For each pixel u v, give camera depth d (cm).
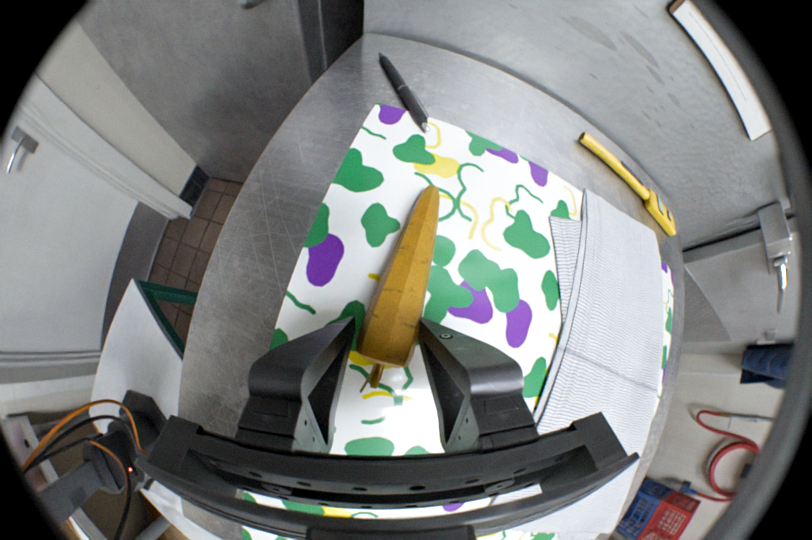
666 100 11.1
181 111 38.3
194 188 89.5
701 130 9.8
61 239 26.4
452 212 16.7
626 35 7.8
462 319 15.8
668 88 9.5
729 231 16.4
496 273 16.5
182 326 87.9
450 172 17.2
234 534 11.1
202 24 14.5
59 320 28.6
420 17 16.8
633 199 20.9
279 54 25.4
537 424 15.1
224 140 53.7
